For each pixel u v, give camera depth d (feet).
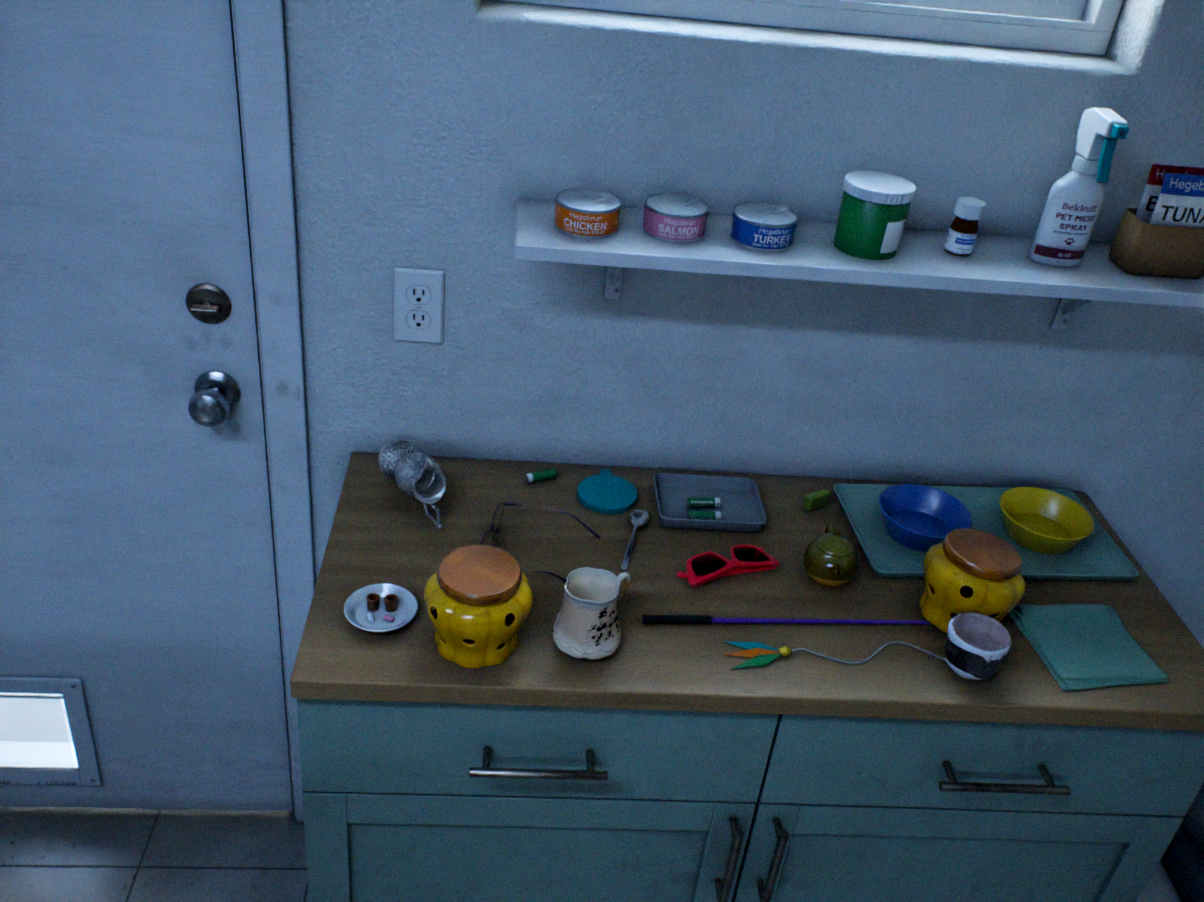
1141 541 6.055
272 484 5.523
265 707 6.405
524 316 5.134
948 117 4.731
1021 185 4.913
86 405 5.279
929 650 4.616
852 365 5.365
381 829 4.703
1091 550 5.353
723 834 4.796
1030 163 4.861
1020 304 5.233
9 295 4.960
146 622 6.017
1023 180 4.901
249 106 4.520
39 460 5.430
